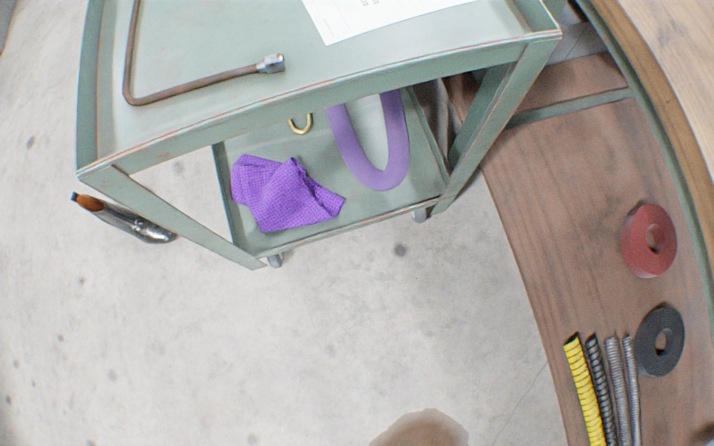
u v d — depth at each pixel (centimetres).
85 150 37.1
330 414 107.5
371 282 115.7
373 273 116.2
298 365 110.8
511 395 107.4
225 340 112.5
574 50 101.7
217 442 105.6
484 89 82.8
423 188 98.6
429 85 129.3
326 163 100.4
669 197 97.0
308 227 97.0
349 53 41.6
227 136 39.4
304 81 40.9
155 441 105.2
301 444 105.6
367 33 42.1
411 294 114.7
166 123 40.2
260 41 42.2
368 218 97.2
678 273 91.9
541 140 101.1
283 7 43.3
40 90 135.4
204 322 113.7
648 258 87.8
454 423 106.1
